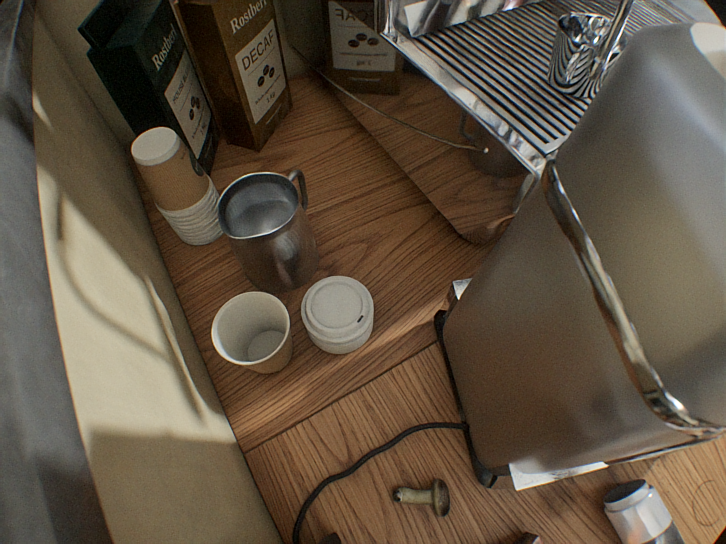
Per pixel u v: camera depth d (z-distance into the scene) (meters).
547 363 0.231
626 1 0.232
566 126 0.363
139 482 0.197
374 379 0.459
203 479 0.283
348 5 0.432
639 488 0.342
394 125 0.482
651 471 0.392
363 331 0.438
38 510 0.105
